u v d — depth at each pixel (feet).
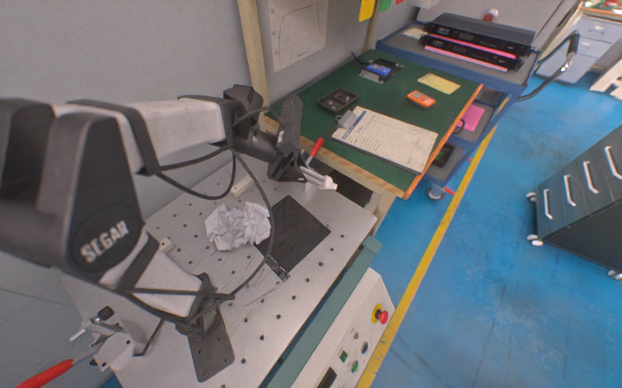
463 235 4.883
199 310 1.231
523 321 3.909
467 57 3.663
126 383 1.360
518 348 3.670
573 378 3.455
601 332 3.837
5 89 1.264
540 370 3.505
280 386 1.656
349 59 3.968
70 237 0.505
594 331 3.844
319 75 3.518
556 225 4.313
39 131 0.565
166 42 1.738
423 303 4.043
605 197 3.636
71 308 2.276
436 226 5.001
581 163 4.424
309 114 2.674
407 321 3.865
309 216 2.090
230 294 1.055
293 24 2.408
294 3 2.280
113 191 0.579
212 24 1.928
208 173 2.773
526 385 3.391
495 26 3.623
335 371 1.853
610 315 4.000
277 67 2.547
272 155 1.485
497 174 6.000
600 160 4.044
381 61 3.530
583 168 4.322
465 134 4.203
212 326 1.469
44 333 2.190
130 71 1.658
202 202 2.160
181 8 1.701
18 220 0.515
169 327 1.539
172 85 1.931
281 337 1.520
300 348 1.797
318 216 2.098
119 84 1.647
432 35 3.790
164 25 1.674
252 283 1.725
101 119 0.516
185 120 0.874
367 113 2.687
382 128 2.524
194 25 1.826
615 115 7.834
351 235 1.989
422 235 4.859
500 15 4.094
